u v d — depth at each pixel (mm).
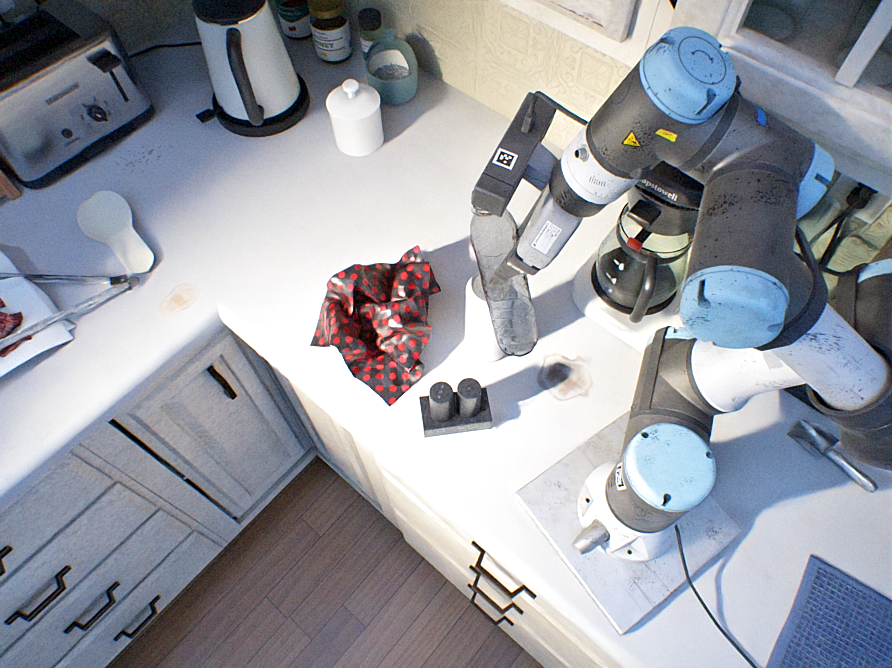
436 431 873
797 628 766
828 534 825
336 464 1609
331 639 1587
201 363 1097
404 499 1129
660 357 727
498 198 527
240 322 986
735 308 384
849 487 855
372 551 1693
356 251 1053
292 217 1089
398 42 1157
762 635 766
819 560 805
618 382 933
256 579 1658
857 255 911
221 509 1500
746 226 402
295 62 1291
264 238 1067
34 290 982
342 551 1693
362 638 1588
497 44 1101
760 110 445
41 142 1062
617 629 757
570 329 978
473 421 870
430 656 1568
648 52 426
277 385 1352
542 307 998
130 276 1029
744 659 753
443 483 859
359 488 1641
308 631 1597
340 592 1642
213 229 1077
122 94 1124
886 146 459
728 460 874
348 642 1584
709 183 451
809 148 447
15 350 932
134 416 1044
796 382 614
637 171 480
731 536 809
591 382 933
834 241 902
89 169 1146
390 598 1635
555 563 807
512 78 1133
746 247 393
